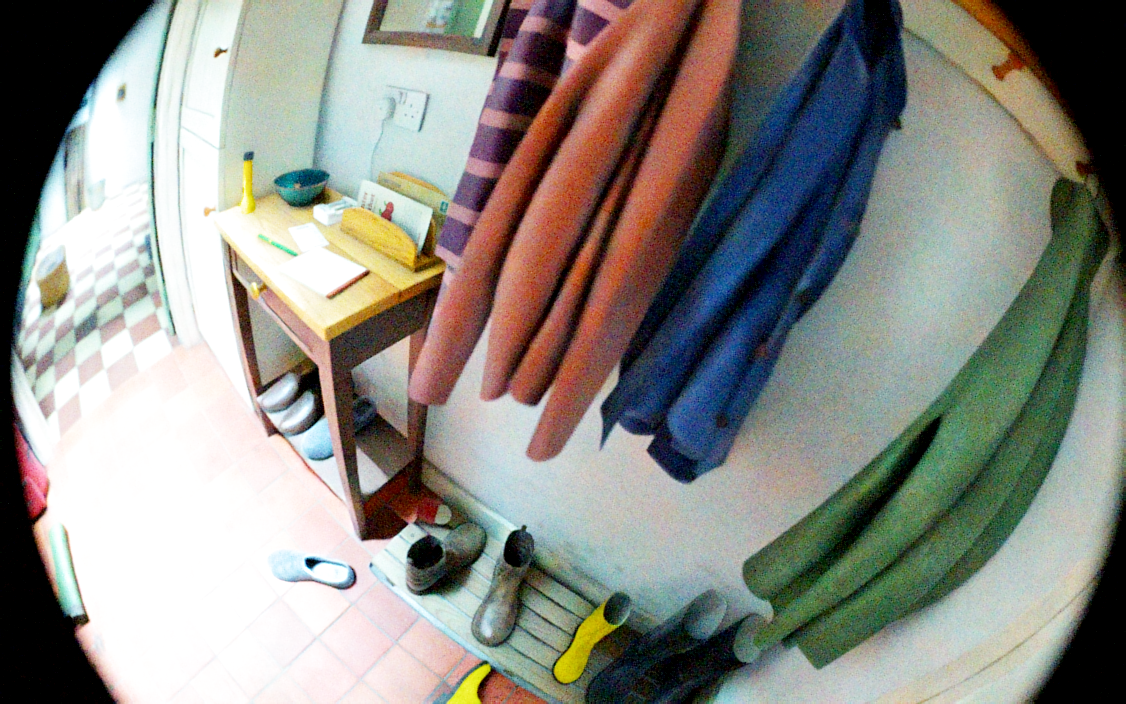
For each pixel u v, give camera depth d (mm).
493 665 967
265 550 953
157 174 816
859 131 335
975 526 348
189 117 694
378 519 1184
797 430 658
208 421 1150
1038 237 294
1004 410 297
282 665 733
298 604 887
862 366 555
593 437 887
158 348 1229
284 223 762
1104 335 210
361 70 730
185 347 1298
